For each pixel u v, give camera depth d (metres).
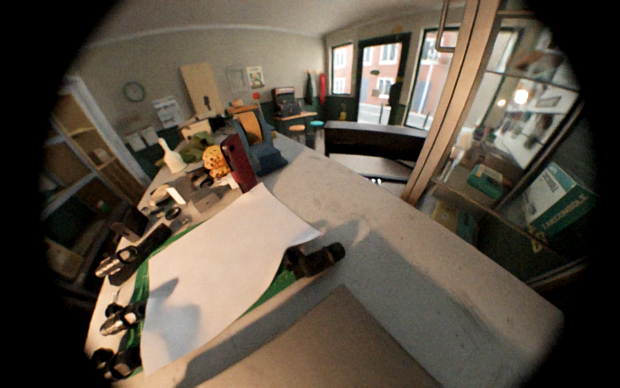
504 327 0.087
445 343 0.097
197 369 0.081
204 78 1.636
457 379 0.067
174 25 0.963
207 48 1.433
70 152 0.430
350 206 0.279
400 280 0.164
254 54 1.901
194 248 0.198
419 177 0.281
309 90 2.859
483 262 0.159
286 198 0.303
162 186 0.335
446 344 0.096
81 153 0.498
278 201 0.294
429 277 0.160
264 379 0.067
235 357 0.098
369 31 1.701
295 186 0.336
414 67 1.562
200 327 0.112
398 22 1.327
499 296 0.115
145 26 0.740
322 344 0.089
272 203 0.288
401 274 0.170
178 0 0.637
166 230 0.207
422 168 0.275
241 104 0.839
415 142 1.201
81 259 0.357
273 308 0.144
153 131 1.543
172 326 0.098
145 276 0.146
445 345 0.095
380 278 0.169
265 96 2.493
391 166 2.195
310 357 0.081
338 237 0.225
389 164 2.248
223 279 0.164
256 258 0.193
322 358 0.081
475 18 0.088
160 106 1.451
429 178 0.263
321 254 0.172
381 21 1.473
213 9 0.958
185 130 0.659
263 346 0.086
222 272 0.172
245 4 1.030
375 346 0.085
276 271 0.179
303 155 0.472
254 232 0.230
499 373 0.056
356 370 0.072
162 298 0.127
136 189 1.091
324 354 0.083
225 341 0.109
